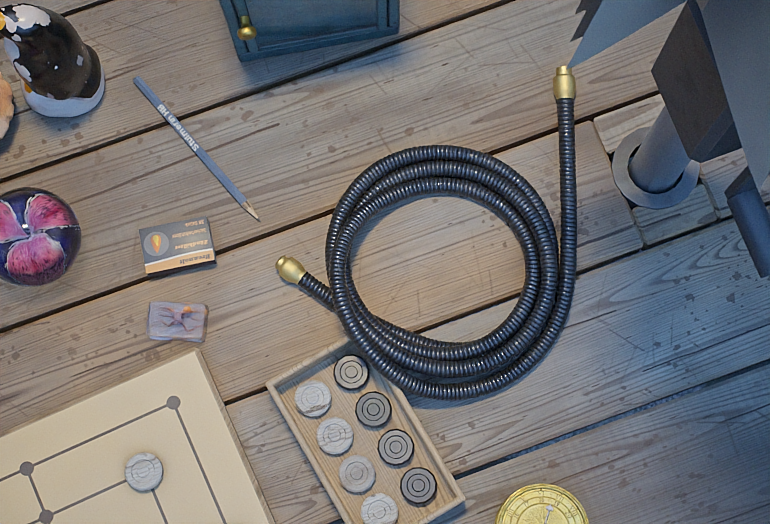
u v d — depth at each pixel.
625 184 1.124
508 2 1.170
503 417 1.091
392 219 1.123
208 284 1.115
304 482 1.084
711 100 0.842
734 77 0.710
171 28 1.156
